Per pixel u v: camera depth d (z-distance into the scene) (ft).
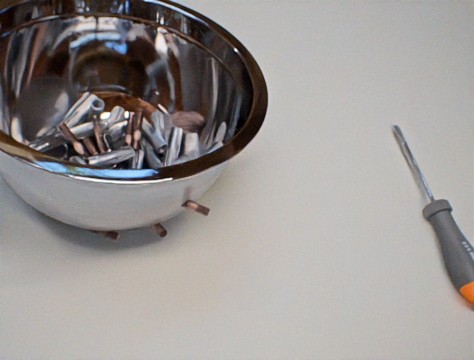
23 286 1.486
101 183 1.135
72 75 1.732
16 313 1.447
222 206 1.745
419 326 1.684
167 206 1.346
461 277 1.715
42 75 1.667
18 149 1.136
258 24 2.202
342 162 1.941
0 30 1.466
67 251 1.561
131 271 1.573
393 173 1.966
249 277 1.643
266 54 2.127
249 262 1.667
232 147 1.288
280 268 1.680
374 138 2.030
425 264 1.802
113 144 1.700
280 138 1.934
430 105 2.183
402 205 1.903
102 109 1.661
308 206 1.816
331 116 2.039
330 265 1.723
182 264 1.617
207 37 1.634
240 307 1.589
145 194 1.260
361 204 1.867
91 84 1.772
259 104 1.418
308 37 2.228
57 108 1.728
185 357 1.485
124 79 1.793
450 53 2.372
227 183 1.792
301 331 1.593
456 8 2.545
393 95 2.166
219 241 1.681
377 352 1.611
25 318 1.446
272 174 1.849
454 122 2.164
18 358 1.393
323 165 1.916
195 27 1.640
